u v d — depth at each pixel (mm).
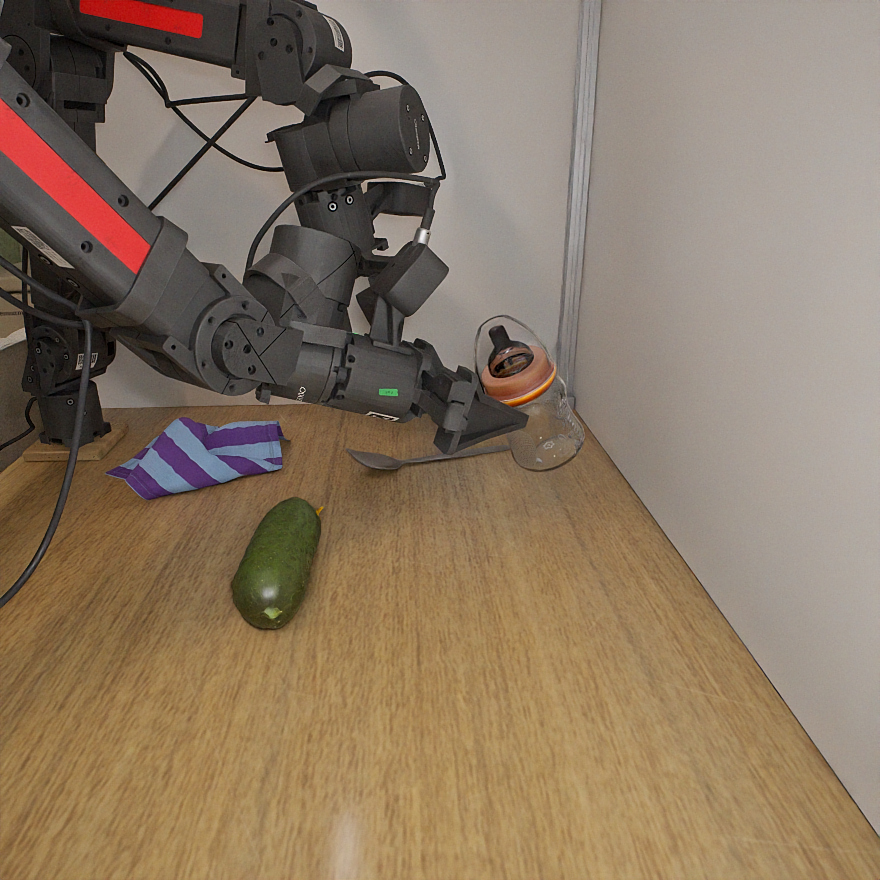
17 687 387
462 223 783
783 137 369
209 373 380
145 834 302
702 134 470
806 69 344
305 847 298
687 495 514
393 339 476
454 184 766
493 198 774
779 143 373
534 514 592
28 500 609
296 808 317
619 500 617
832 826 304
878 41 288
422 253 451
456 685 396
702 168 472
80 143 297
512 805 320
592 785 330
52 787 323
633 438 633
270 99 476
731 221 433
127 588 484
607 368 708
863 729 311
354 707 379
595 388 753
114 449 721
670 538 548
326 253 434
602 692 390
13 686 388
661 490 566
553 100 736
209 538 551
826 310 337
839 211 323
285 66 463
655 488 579
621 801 321
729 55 425
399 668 410
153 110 714
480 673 406
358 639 435
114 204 316
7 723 361
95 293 341
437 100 729
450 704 382
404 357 480
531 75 725
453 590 486
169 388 839
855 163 309
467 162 757
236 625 446
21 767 334
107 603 466
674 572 507
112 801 317
